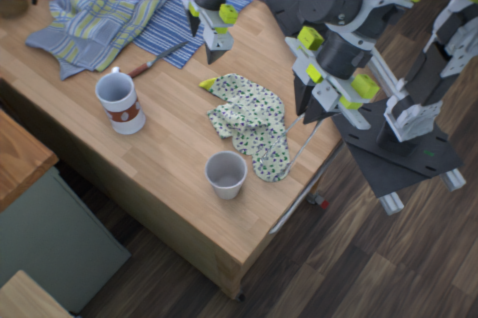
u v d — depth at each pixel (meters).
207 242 1.159
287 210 1.086
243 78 1.153
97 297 1.772
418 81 0.817
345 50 0.582
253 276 1.817
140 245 1.869
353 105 0.601
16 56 1.181
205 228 0.973
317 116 0.645
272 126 1.088
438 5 2.509
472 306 1.773
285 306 1.765
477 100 2.220
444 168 1.005
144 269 1.824
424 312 1.760
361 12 0.522
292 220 1.926
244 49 1.201
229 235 0.967
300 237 1.893
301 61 0.652
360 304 1.771
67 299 1.585
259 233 0.970
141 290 1.787
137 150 1.058
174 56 1.183
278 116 1.099
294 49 0.676
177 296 1.778
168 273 1.818
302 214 1.939
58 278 1.433
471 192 1.995
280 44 1.210
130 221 1.916
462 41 0.670
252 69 1.170
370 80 0.601
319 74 0.610
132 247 1.865
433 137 1.030
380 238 1.895
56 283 1.442
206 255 1.329
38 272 1.306
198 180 1.025
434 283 1.812
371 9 0.519
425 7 2.501
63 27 1.174
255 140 1.062
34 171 1.003
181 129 1.086
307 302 1.773
